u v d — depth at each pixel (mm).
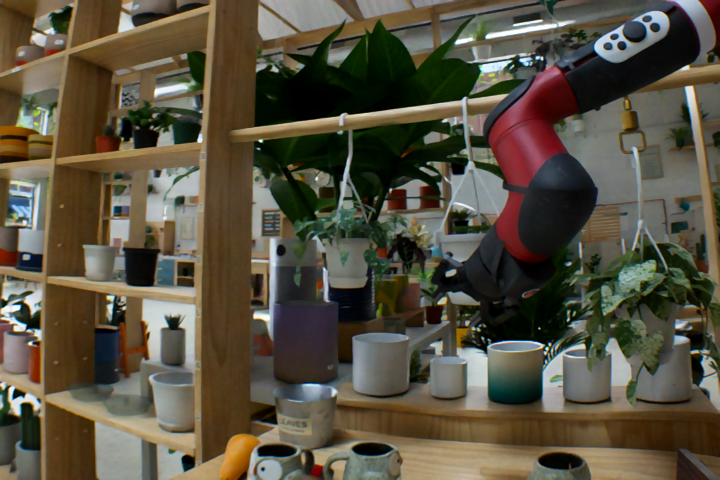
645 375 845
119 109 4713
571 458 607
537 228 548
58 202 1386
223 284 1110
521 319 2667
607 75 591
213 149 1150
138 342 4120
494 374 992
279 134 1145
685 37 555
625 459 715
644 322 690
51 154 1546
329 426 930
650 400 823
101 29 1619
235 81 1262
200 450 946
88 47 1443
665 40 563
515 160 589
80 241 1433
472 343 2894
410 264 2377
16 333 1479
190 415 1066
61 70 1627
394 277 2254
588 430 831
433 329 2297
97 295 4307
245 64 1312
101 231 4479
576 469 556
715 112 7138
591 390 885
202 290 1045
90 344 1390
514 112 622
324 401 927
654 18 577
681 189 7159
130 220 4299
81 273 1415
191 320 7327
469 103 955
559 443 849
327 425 925
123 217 4349
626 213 7508
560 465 614
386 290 2136
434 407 984
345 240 970
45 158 1532
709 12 546
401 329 1954
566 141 8282
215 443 986
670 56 566
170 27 1319
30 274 1340
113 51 1474
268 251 10501
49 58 1538
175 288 1221
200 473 765
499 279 615
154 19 1396
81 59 1531
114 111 4770
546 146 575
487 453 828
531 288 585
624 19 2879
